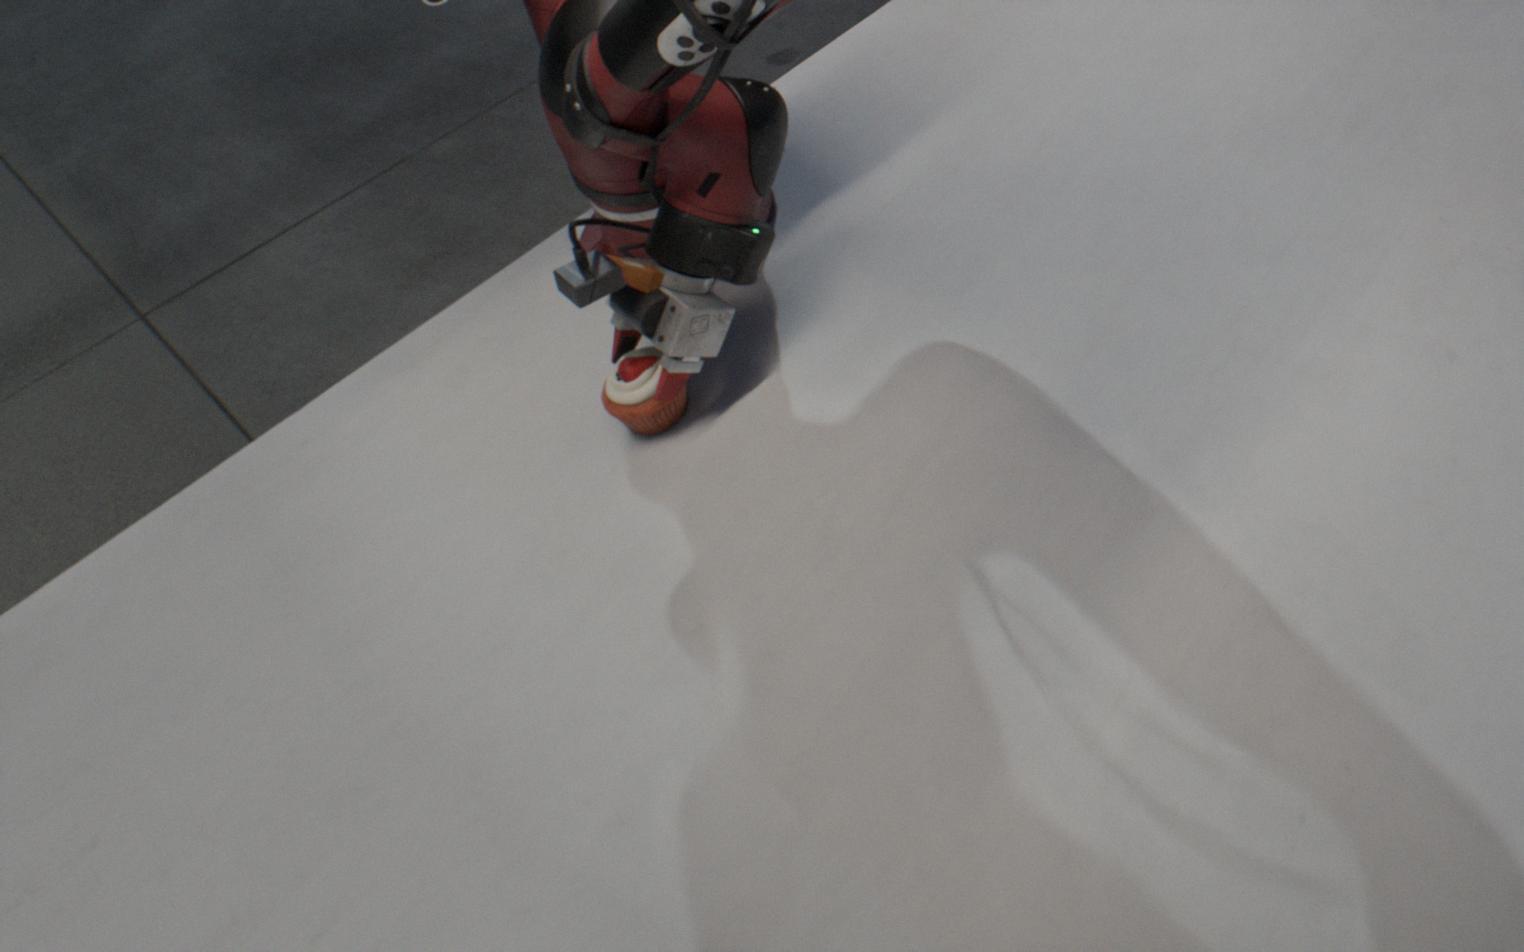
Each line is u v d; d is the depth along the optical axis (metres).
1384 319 1.215
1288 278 1.264
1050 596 1.008
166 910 0.863
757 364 1.216
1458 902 0.822
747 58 2.777
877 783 0.902
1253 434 1.119
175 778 0.934
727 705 0.953
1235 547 1.033
